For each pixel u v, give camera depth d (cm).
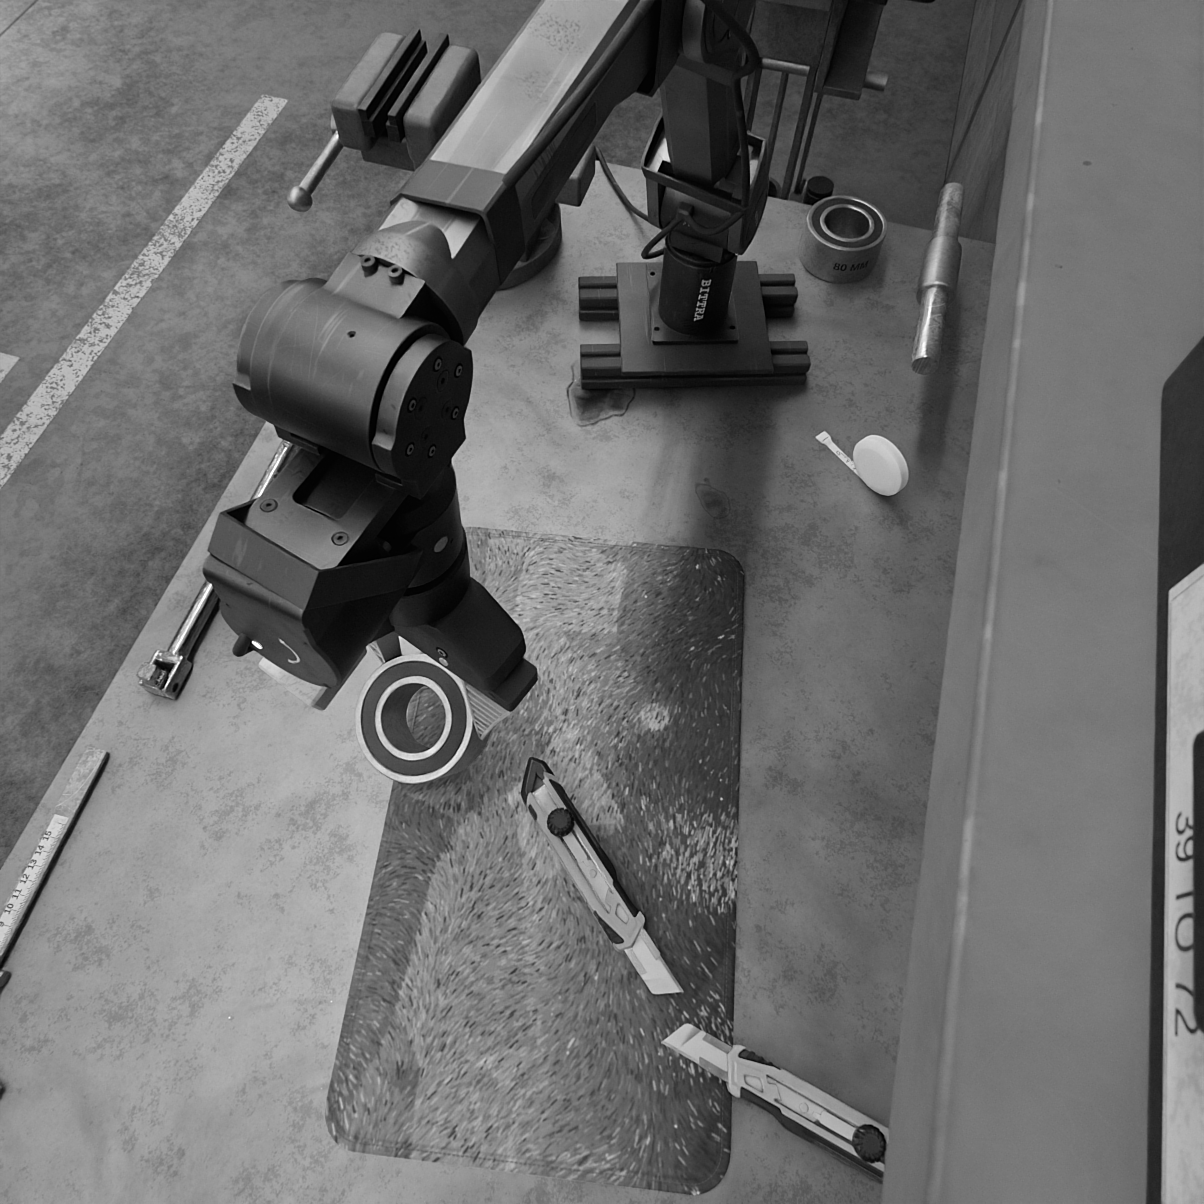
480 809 64.6
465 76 80.0
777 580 73.9
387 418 31.1
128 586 174.3
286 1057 57.2
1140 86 30.8
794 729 67.9
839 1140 54.2
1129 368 24.8
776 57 115.3
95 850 63.1
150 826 63.9
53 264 215.4
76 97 245.8
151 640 70.8
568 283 89.7
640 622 71.8
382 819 64.3
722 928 61.0
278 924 60.9
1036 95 30.9
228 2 267.9
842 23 123.2
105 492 184.6
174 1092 56.2
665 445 80.3
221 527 33.0
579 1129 55.4
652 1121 55.6
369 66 79.7
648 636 71.2
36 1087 56.3
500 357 85.0
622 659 70.3
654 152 67.1
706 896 62.0
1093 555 21.9
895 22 266.2
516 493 77.7
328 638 35.1
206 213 224.3
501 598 72.7
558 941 60.5
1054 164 28.8
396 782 65.5
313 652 35.1
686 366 79.8
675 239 73.7
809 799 65.4
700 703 68.6
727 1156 54.8
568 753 66.6
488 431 80.8
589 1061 57.1
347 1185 54.0
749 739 67.4
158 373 199.7
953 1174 15.9
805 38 112.3
